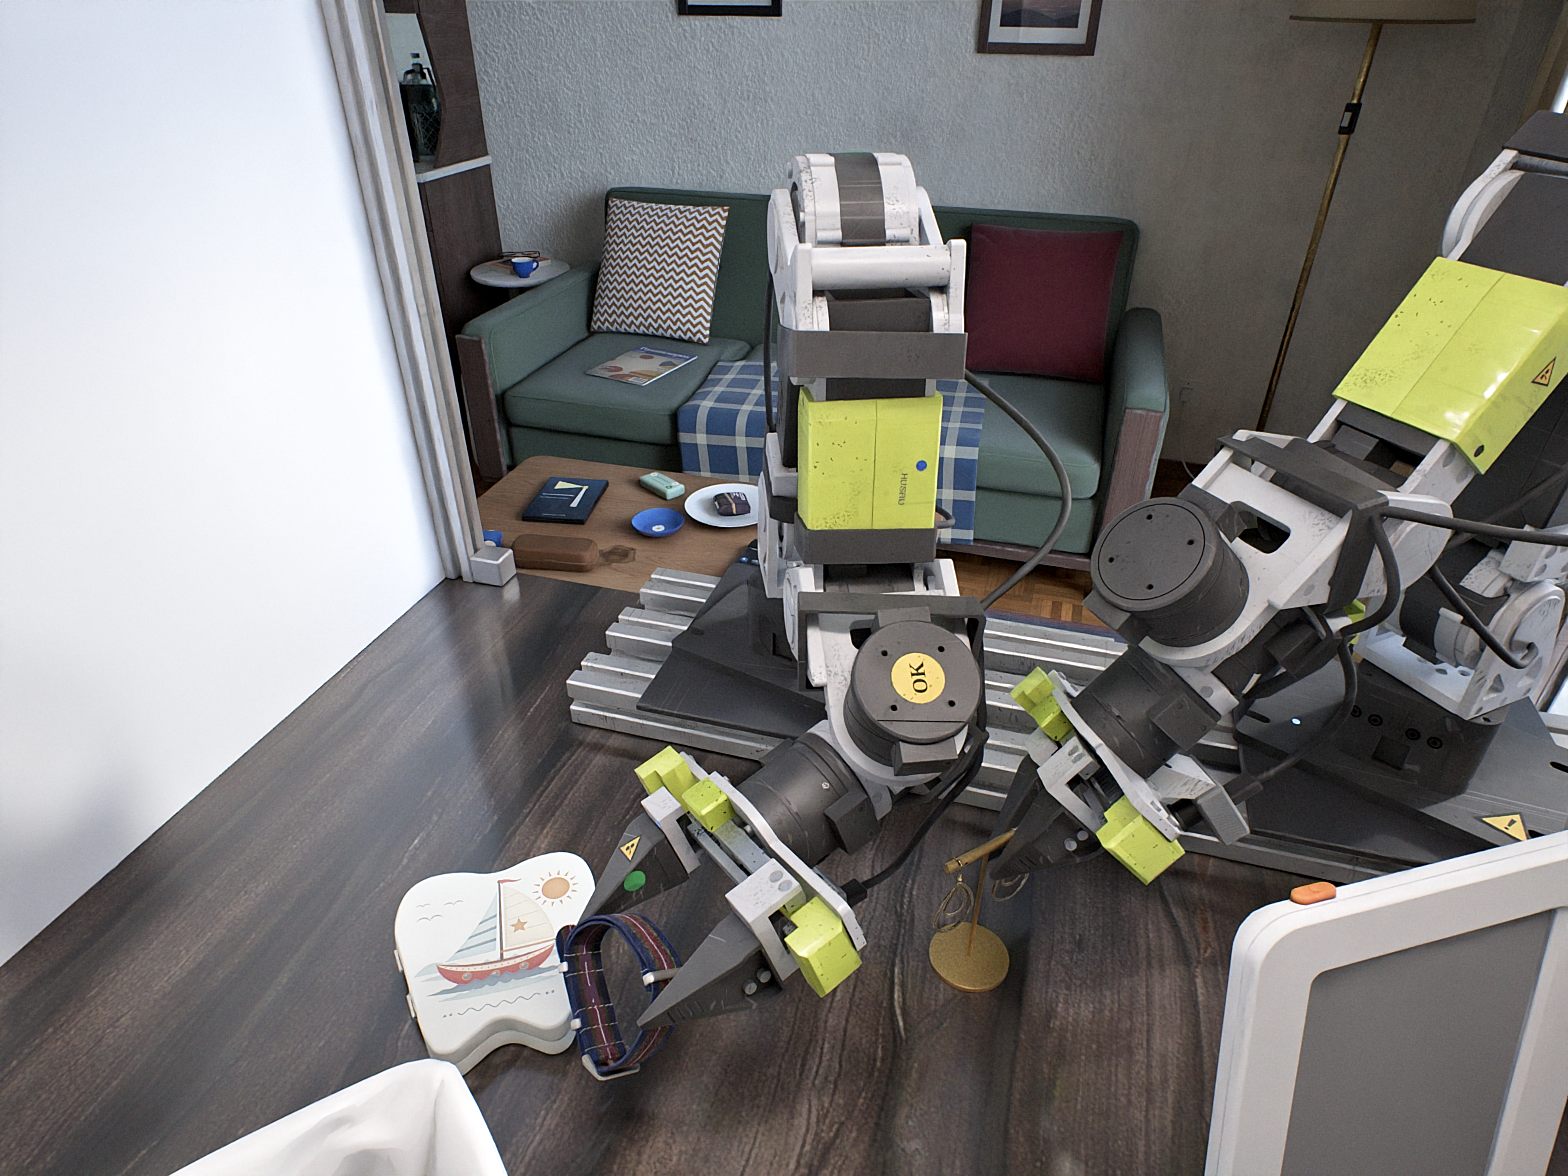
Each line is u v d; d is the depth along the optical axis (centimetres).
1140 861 43.1
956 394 263.6
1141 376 232.9
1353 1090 34.0
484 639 82.6
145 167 55.7
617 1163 46.1
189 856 62.1
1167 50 260.4
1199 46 257.9
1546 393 43.7
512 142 327.1
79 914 58.2
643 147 315.0
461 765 69.4
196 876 60.7
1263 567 43.8
